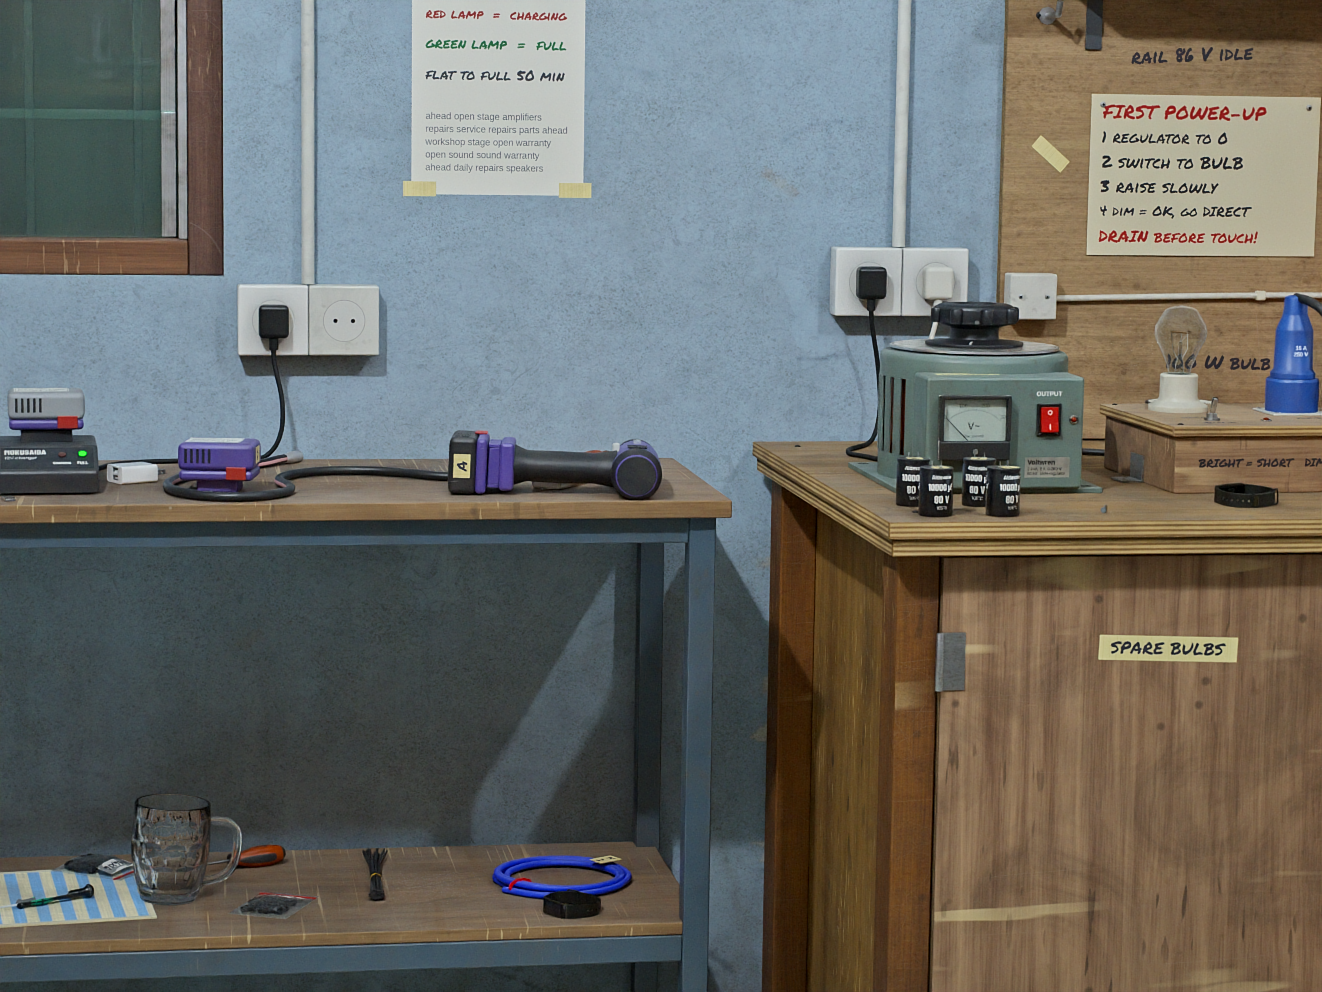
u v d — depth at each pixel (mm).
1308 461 3392
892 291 3811
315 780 3812
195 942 3399
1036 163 3839
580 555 3829
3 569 3712
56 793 3760
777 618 3786
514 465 3418
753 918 3932
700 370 3822
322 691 3798
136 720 3764
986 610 3165
